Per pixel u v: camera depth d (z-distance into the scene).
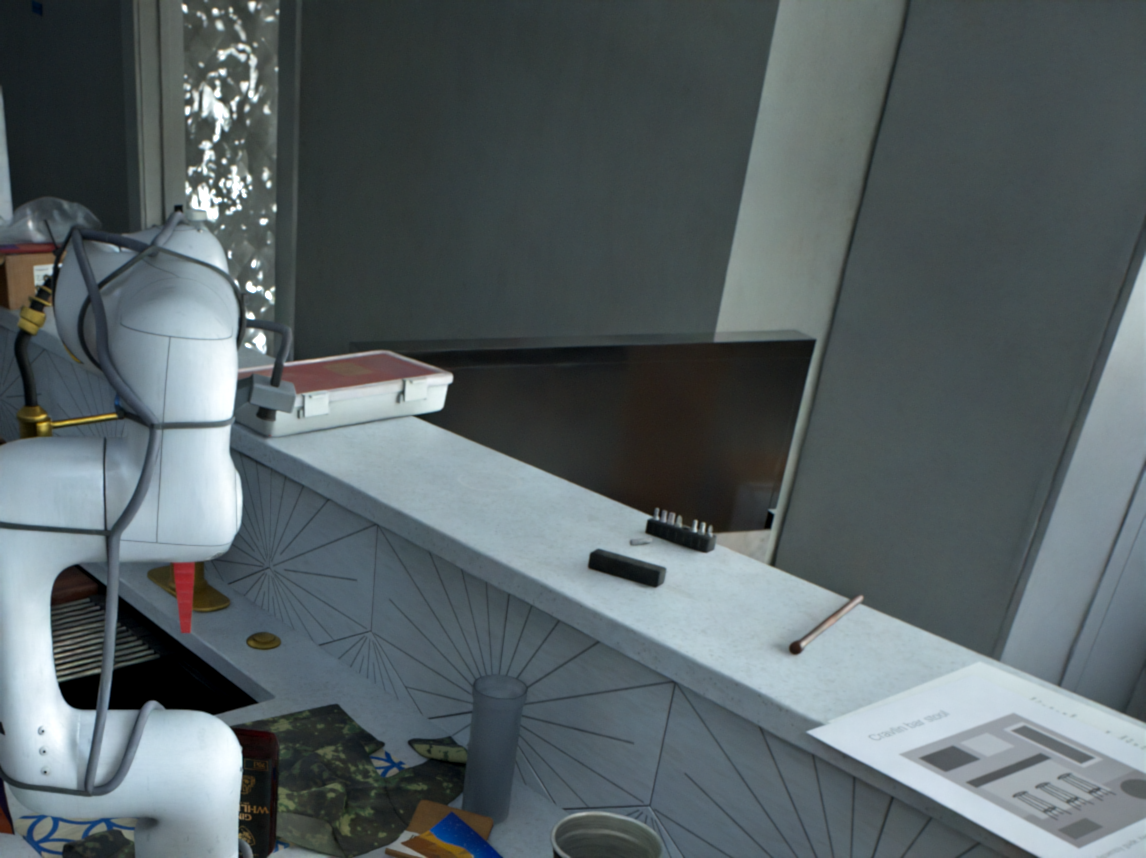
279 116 3.610
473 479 1.563
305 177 3.619
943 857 1.053
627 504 2.202
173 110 4.285
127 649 1.845
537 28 2.799
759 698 1.118
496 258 3.096
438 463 1.610
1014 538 2.605
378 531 1.573
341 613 1.692
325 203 3.578
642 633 1.212
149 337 0.787
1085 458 2.494
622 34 2.625
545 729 1.420
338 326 3.688
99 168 4.580
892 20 2.496
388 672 1.641
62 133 4.735
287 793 1.393
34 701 0.907
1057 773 1.011
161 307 0.788
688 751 1.252
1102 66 2.244
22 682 0.894
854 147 2.604
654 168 2.653
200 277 0.869
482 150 3.034
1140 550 2.806
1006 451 2.569
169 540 0.845
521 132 2.920
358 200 3.457
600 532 1.426
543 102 2.843
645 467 2.172
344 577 1.662
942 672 1.159
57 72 4.635
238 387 1.044
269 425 1.659
